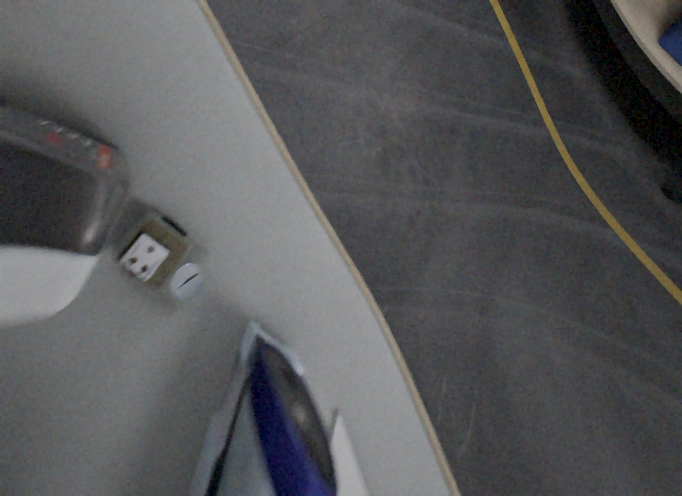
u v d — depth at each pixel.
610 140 1.875
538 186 1.610
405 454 0.262
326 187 1.206
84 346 0.202
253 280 0.239
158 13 0.248
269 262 0.245
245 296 0.235
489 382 1.312
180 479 0.215
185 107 0.244
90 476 0.203
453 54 1.533
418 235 1.311
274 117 1.180
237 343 0.228
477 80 1.563
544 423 1.362
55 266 0.136
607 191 1.775
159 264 0.202
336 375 0.250
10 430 0.194
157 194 0.227
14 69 0.208
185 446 0.216
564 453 1.366
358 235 1.218
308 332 0.247
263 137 0.261
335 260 0.264
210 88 0.252
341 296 0.261
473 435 1.255
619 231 1.731
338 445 0.244
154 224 0.210
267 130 0.264
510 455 1.292
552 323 1.470
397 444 0.261
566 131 1.759
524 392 1.357
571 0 1.979
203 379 0.220
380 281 1.218
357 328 0.261
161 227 0.211
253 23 1.210
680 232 1.857
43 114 0.210
